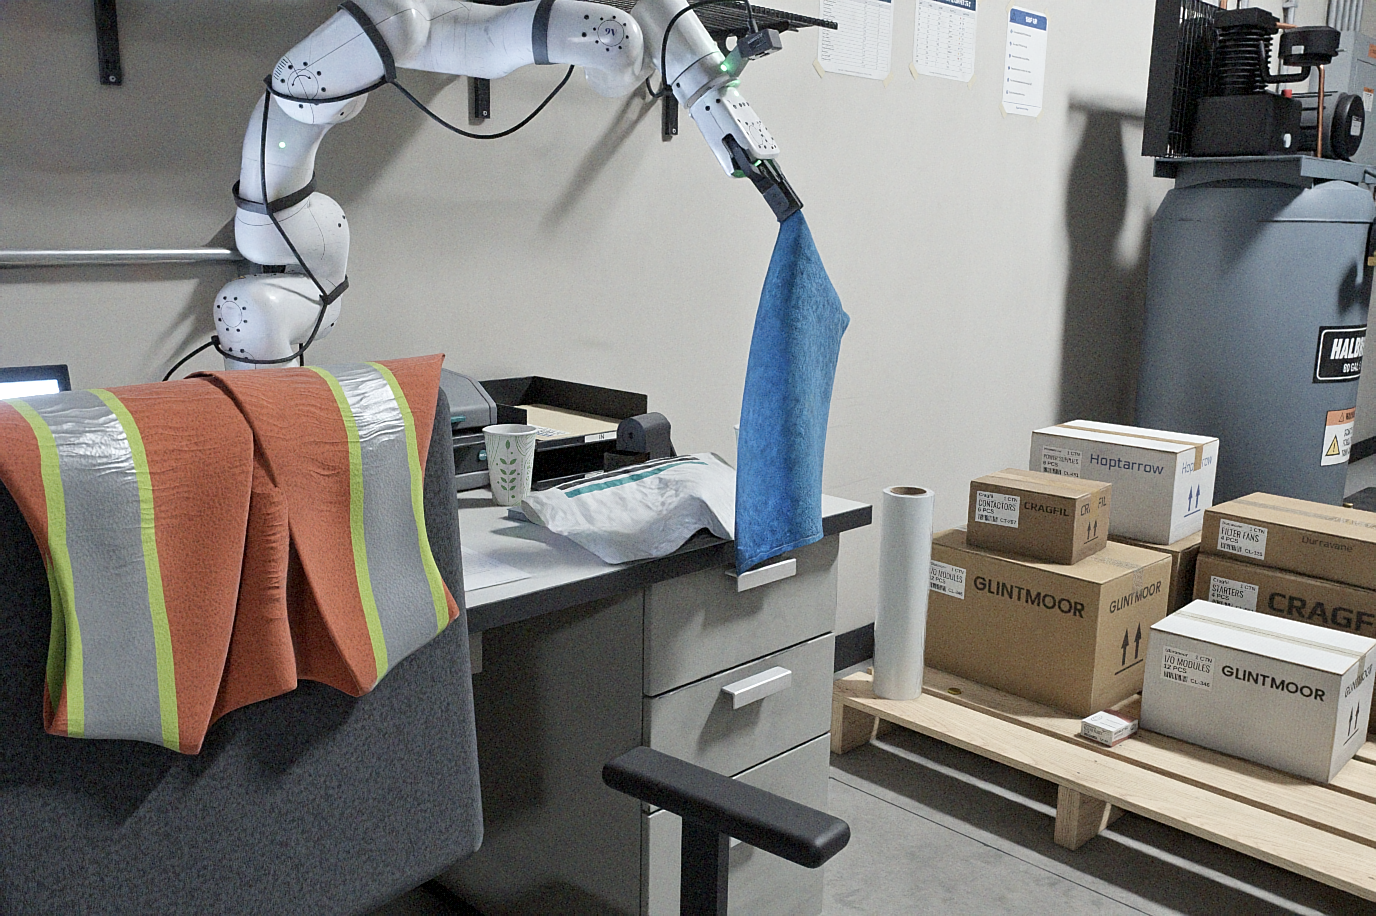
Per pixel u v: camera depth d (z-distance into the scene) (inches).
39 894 30.31
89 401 30.76
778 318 56.91
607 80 55.61
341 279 62.56
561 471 76.32
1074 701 98.32
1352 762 90.75
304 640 35.82
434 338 81.53
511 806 71.20
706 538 61.39
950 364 128.07
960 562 104.74
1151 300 140.17
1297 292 127.88
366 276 77.14
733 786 39.68
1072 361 147.67
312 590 34.62
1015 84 128.40
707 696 63.82
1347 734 89.13
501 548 58.91
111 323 66.43
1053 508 100.21
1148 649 94.88
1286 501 107.83
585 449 83.17
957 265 126.00
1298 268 127.37
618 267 92.35
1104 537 105.06
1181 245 134.12
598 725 64.08
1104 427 117.37
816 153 106.91
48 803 30.36
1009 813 93.12
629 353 94.60
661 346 96.98
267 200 56.20
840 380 114.71
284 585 33.97
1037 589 99.49
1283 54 123.54
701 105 55.50
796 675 69.21
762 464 57.15
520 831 70.86
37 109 62.15
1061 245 141.12
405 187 78.13
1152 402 139.93
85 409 30.43
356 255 76.40
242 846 34.81
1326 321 128.77
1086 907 80.45
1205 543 104.59
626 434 71.03
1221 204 130.15
